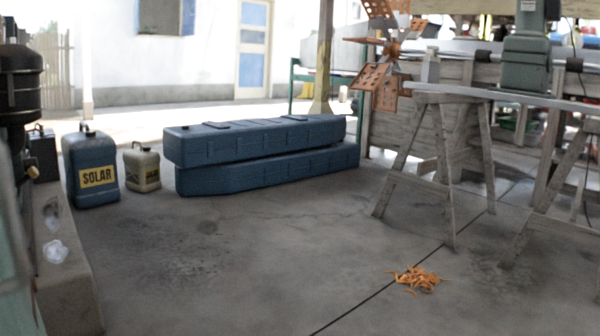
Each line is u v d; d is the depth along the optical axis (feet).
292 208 5.511
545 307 2.996
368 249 4.311
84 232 4.124
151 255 3.813
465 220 5.244
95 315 2.393
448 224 4.334
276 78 23.178
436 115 4.321
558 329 2.644
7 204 0.612
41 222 2.962
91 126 11.202
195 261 3.797
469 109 5.630
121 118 13.073
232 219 4.974
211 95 20.118
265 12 21.832
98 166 4.853
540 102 3.559
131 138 9.692
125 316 2.748
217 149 5.471
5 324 0.729
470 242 4.504
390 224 5.066
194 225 4.685
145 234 4.288
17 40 3.494
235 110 16.636
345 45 9.716
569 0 4.818
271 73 22.774
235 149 5.715
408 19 5.452
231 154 5.680
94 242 3.918
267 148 6.191
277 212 5.325
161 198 5.523
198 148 5.227
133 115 13.925
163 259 3.762
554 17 3.646
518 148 6.406
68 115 13.385
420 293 3.386
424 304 3.201
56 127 10.766
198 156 5.255
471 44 6.382
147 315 2.811
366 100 8.490
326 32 8.877
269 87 23.077
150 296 3.083
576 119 27.360
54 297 2.143
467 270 3.801
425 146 7.631
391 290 3.446
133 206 5.107
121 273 3.381
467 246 4.391
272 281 3.543
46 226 2.902
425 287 3.479
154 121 12.682
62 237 2.756
